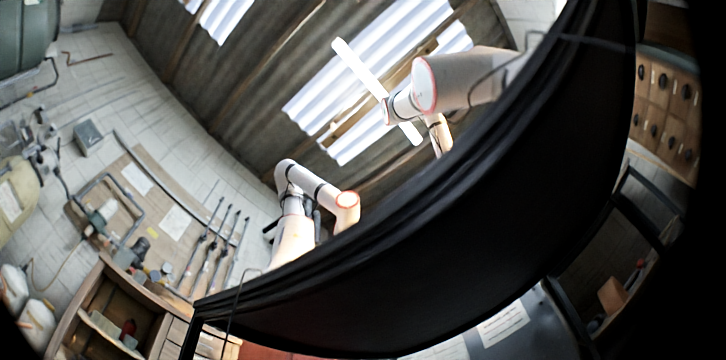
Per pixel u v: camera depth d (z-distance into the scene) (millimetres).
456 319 545
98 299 411
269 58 2100
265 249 2028
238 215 1971
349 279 262
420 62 387
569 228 401
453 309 468
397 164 2550
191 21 1960
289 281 308
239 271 1576
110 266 482
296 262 339
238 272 1560
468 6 1712
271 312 396
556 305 452
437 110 373
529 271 469
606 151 278
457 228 286
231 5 2004
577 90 207
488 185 209
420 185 259
